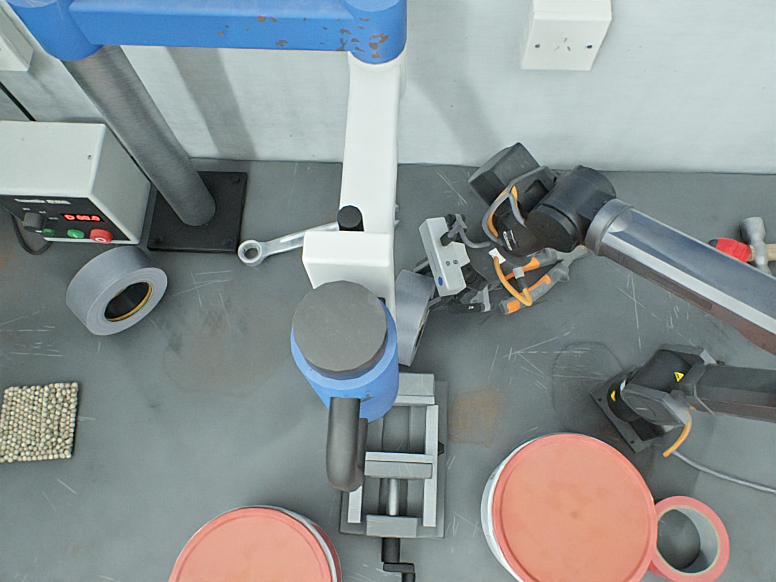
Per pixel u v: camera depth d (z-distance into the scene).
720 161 1.021
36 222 0.894
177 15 0.573
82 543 0.856
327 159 1.071
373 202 0.579
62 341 0.950
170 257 0.991
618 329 0.936
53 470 0.889
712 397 0.668
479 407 0.903
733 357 0.918
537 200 0.682
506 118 0.937
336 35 0.586
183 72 0.874
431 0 0.730
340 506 0.864
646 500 0.722
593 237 0.607
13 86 0.925
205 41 0.603
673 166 1.041
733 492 0.858
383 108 0.612
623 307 0.947
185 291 0.971
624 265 0.605
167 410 0.912
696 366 0.719
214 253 0.991
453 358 0.927
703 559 0.814
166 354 0.939
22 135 0.870
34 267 0.990
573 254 0.963
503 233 0.723
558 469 0.739
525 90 0.874
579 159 1.033
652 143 0.981
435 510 0.807
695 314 0.941
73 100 0.949
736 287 0.537
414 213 1.006
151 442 0.898
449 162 1.061
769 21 0.739
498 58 0.816
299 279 0.974
